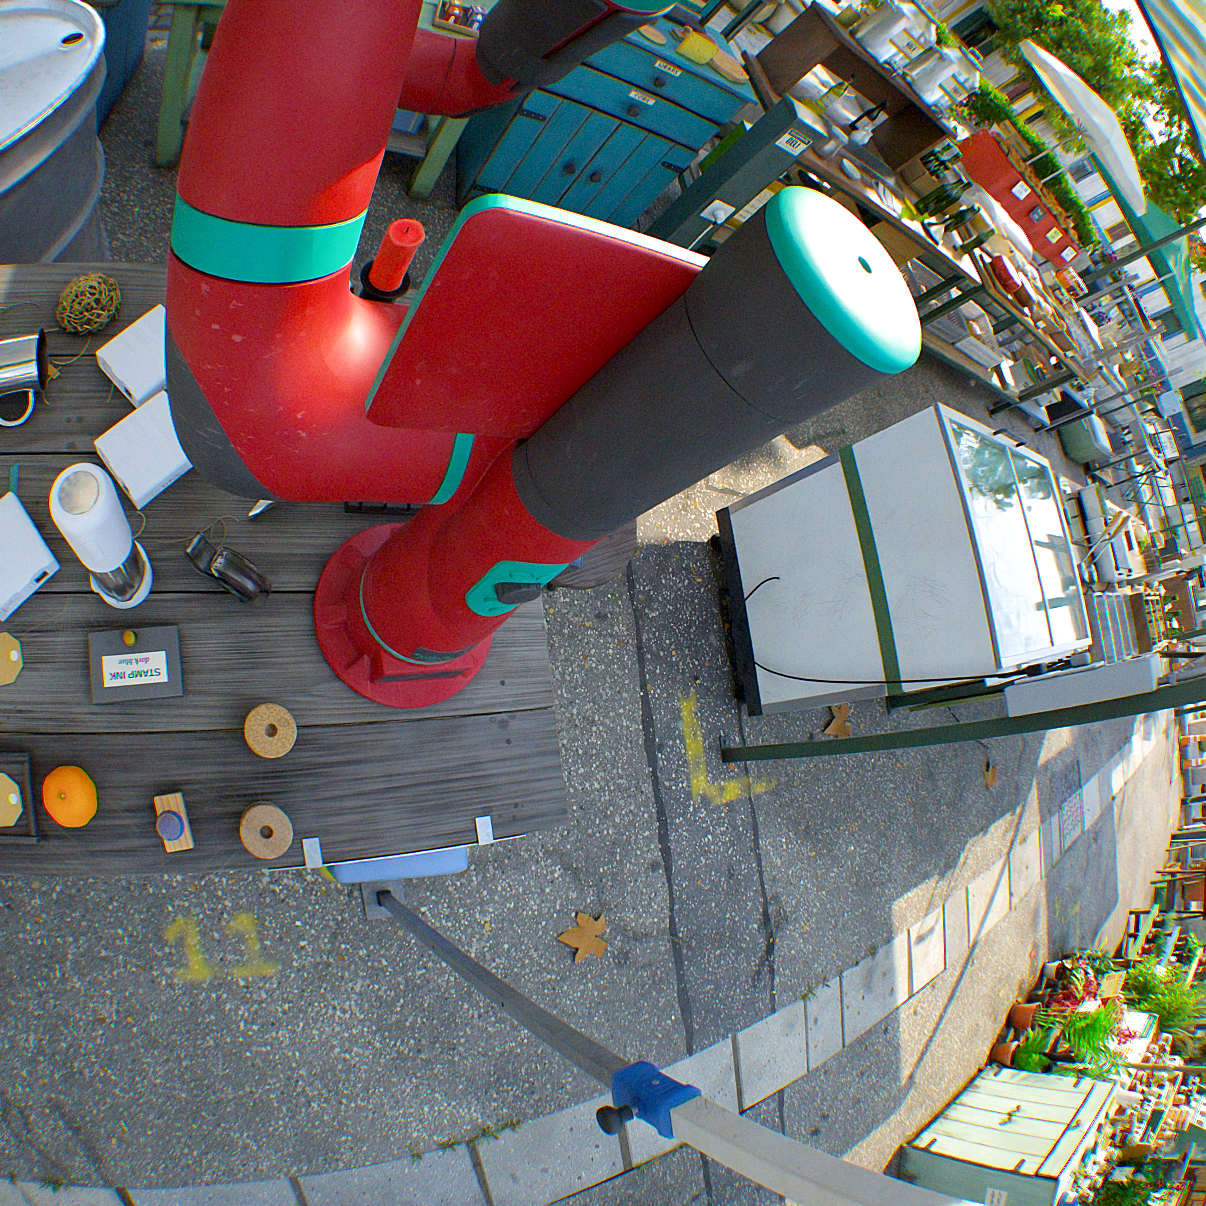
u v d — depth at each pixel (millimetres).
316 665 637
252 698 592
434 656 575
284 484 353
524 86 417
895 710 2447
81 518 344
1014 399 3706
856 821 2188
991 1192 1521
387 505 694
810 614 1694
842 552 1601
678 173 1805
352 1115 1097
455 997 1324
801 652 1720
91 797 448
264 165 208
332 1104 1084
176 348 276
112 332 566
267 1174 928
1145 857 4644
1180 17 837
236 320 264
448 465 389
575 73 1367
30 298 504
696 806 1825
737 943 1785
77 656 496
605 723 1731
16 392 466
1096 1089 1742
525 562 406
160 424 562
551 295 229
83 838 457
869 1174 271
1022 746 3112
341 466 356
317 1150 1018
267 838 514
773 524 1807
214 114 186
